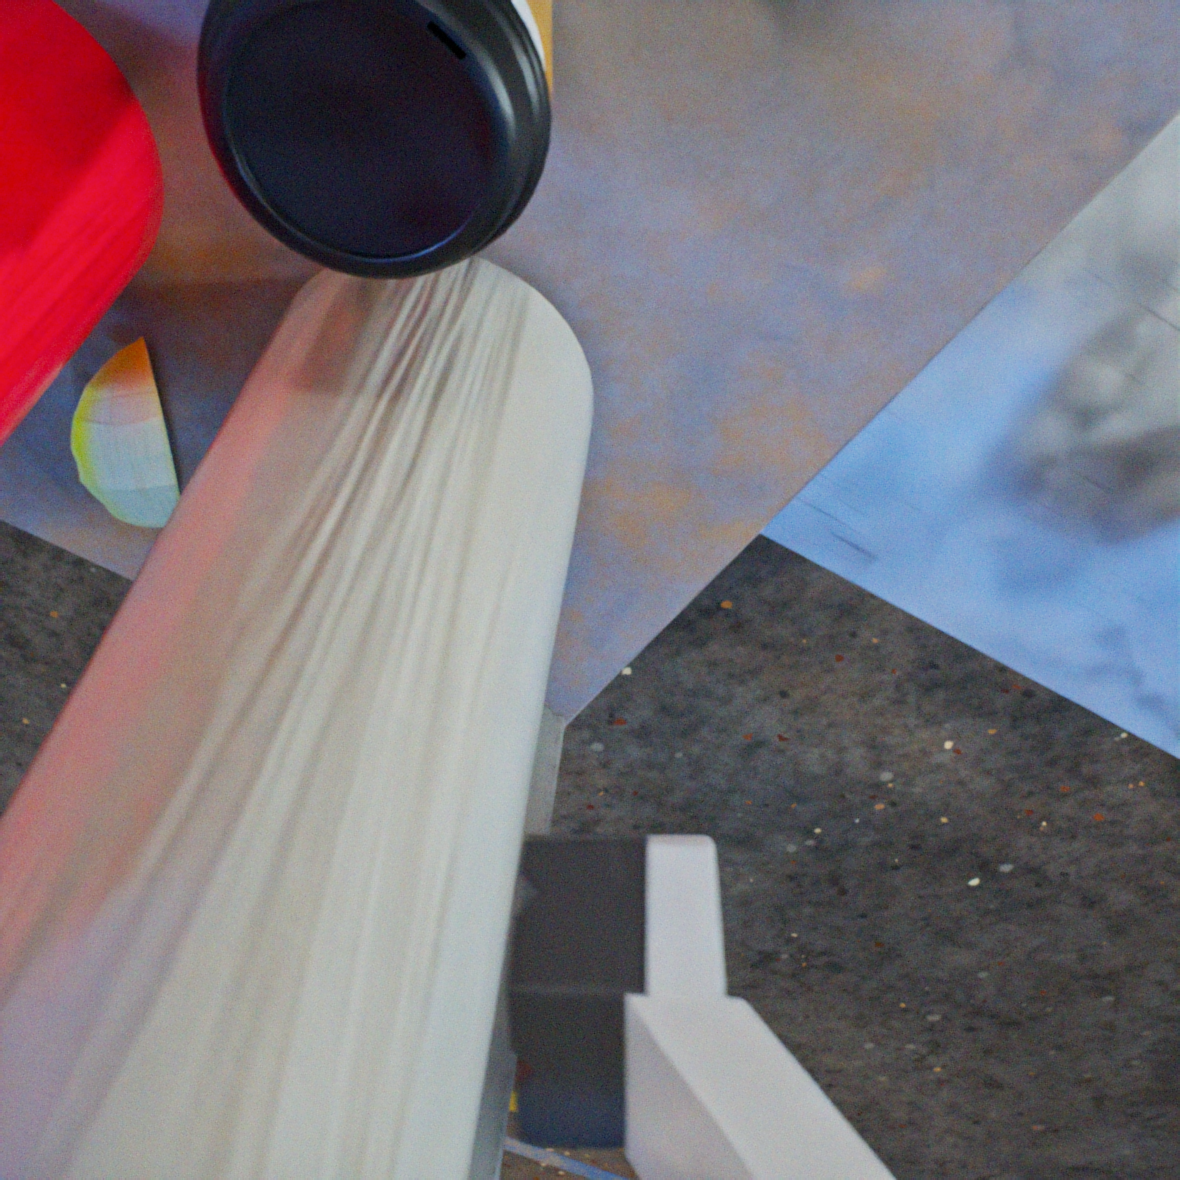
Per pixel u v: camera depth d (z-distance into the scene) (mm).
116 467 370
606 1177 2604
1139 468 576
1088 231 498
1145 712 689
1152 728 698
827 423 370
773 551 1339
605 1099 85
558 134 317
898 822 1650
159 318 369
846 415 368
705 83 304
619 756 1614
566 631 445
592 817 1714
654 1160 82
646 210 329
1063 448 572
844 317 345
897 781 1590
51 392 393
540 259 342
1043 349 538
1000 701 1466
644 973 80
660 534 408
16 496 427
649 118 312
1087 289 516
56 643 1574
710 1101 71
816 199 322
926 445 579
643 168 321
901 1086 2177
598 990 79
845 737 1541
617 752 1609
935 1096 2190
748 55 298
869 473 594
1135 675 670
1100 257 506
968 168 312
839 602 1382
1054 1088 2123
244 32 202
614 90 308
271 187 224
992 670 1431
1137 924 1756
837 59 297
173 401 390
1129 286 513
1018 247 325
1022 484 589
